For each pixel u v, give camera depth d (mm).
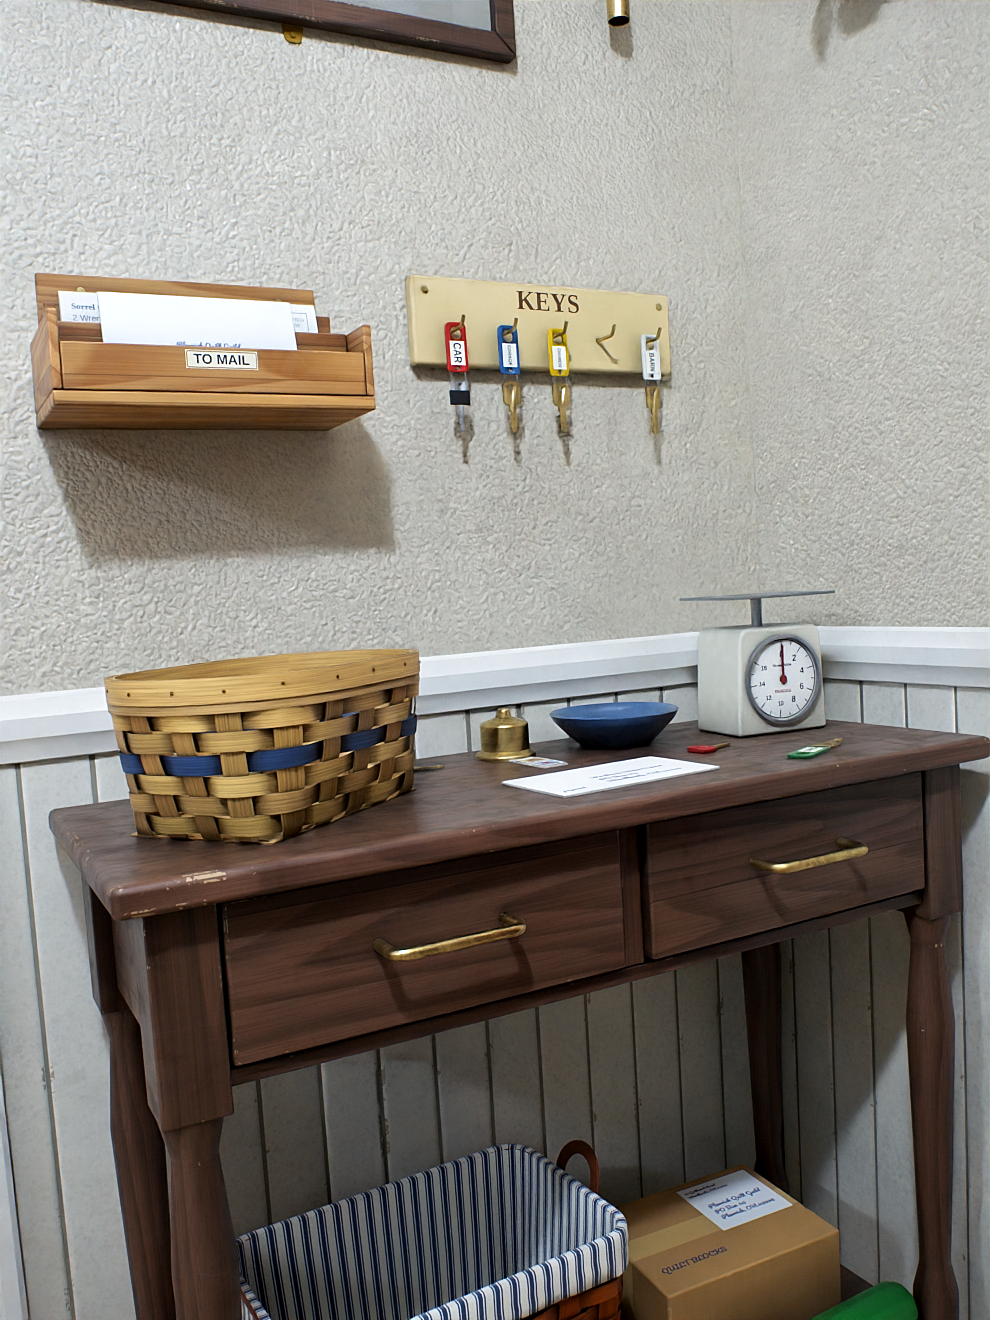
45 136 967
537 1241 1095
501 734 1080
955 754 1024
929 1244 1089
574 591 1236
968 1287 1164
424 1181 1076
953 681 1113
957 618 1109
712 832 921
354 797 858
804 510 1283
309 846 763
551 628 1224
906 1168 1227
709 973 1343
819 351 1240
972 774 1109
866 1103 1274
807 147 1228
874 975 1248
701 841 915
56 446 980
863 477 1201
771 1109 1297
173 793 787
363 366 979
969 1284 1162
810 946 1336
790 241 1264
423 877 799
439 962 807
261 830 775
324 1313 1019
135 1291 967
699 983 1337
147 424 985
